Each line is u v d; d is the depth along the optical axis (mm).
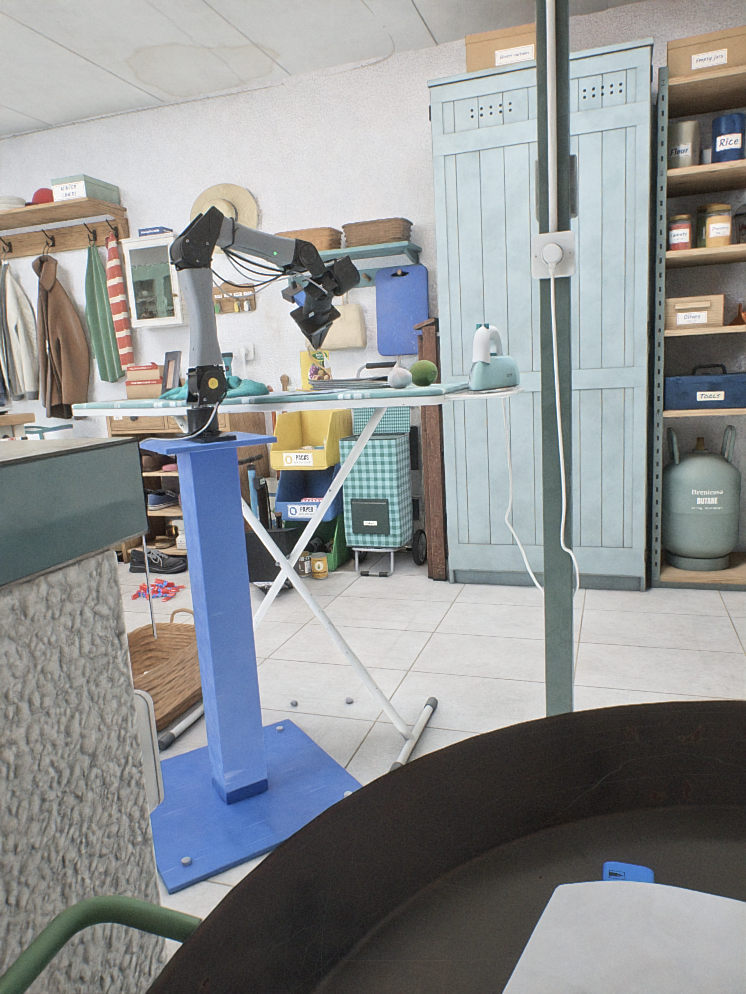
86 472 393
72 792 384
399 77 3236
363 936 289
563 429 1530
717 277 2980
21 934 351
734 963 243
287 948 263
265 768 1618
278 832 1477
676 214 2985
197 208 3618
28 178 3972
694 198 2953
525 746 356
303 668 2313
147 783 454
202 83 3426
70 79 3292
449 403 2925
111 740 414
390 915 300
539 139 1437
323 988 267
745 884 306
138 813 437
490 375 1513
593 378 2726
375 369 3535
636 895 282
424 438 3076
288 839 281
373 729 1898
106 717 410
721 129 2593
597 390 2735
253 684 1576
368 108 3307
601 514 2820
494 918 295
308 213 3492
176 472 3585
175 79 3362
